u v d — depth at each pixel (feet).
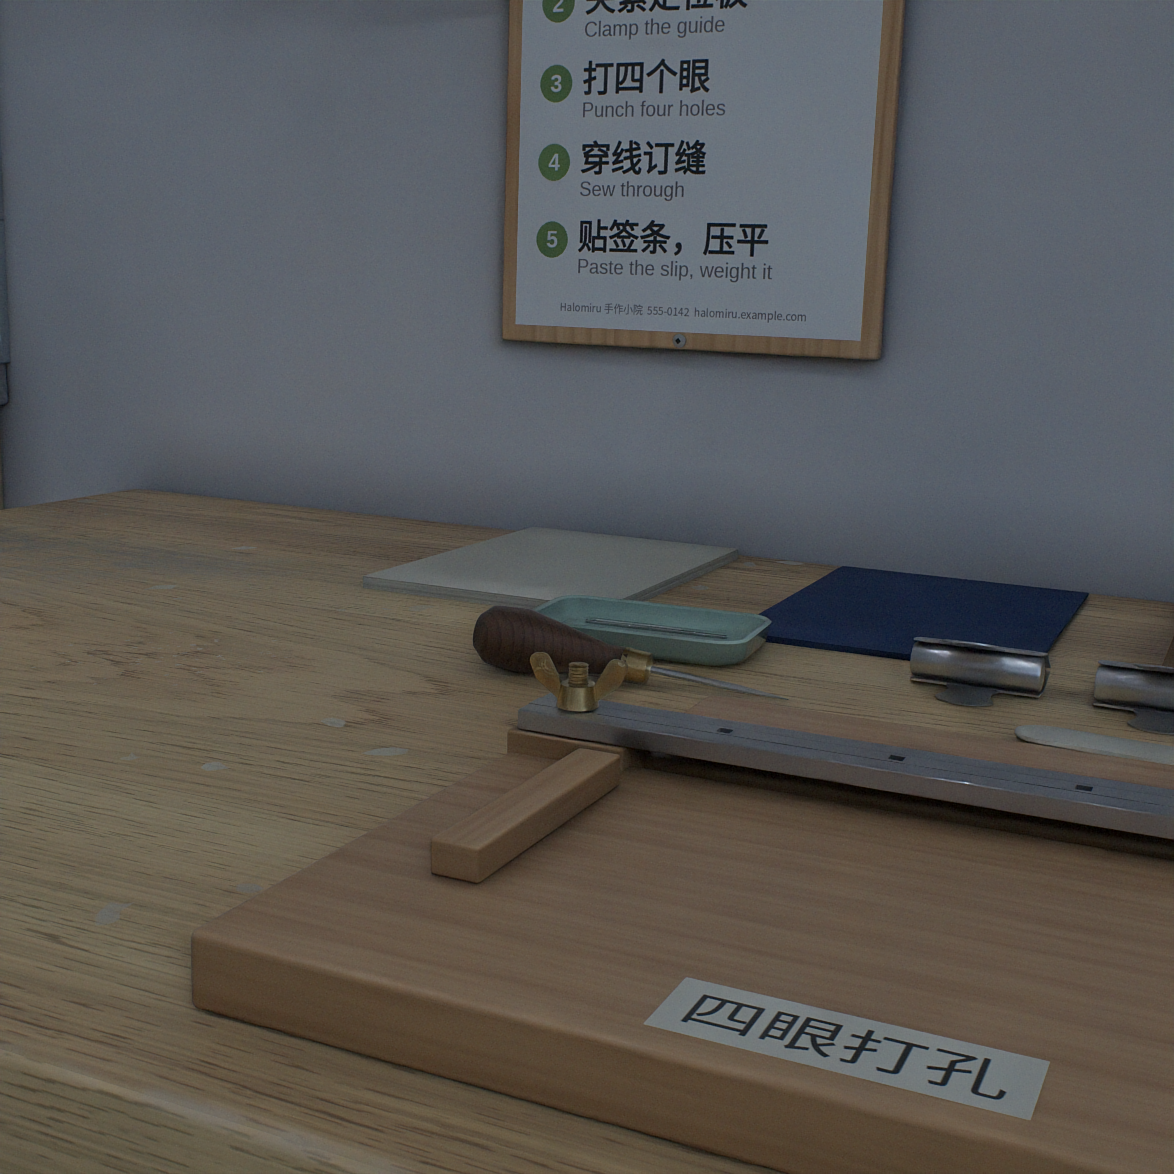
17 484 3.649
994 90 2.570
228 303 3.303
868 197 2.648
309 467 3.286
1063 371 2.599
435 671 1.961
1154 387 2.543
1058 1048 0.914
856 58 2.617
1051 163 2.552
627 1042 0.907
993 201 2.601
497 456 3.088
